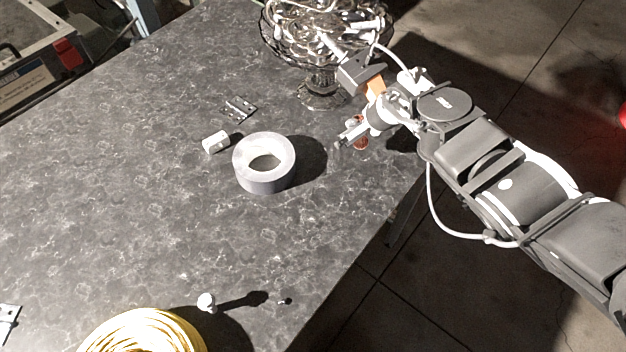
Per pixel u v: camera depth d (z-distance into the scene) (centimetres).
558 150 172.4
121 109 85.2
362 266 142.8
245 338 59.0
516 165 40.7
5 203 72.1
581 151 172.0
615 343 127.9
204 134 81.2
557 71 200.9
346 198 72.6
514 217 36.7
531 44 212.9
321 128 82.1
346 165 76.8
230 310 61.3
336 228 69.2
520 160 40.4
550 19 225.4
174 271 64.8
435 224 152.2
